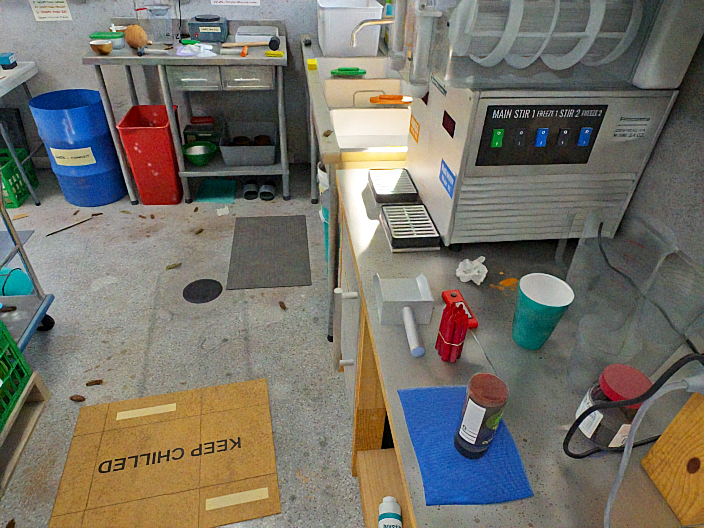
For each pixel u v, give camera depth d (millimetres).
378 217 1185
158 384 1841
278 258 2540
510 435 687
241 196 3101
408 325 798
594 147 926
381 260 1034
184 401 1774
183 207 2960
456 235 1019
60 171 2777
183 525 1414
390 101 1828
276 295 2298
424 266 1021
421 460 650
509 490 620
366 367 1196
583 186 980
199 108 3228
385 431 1513
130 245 2604
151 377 1868
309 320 2163
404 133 1931
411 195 1215
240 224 2811
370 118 1874
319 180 2688
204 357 1961
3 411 1553
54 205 2929
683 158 917
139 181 2851
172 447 1620
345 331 1534
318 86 2065
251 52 2586
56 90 3047
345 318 1514
